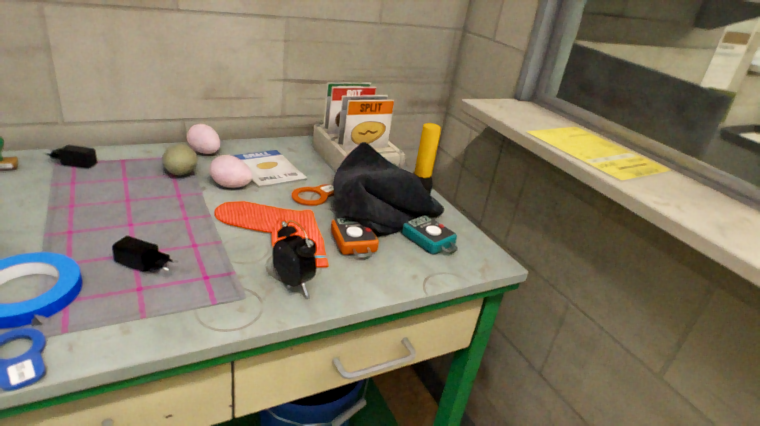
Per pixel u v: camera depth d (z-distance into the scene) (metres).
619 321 0.948
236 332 0.594
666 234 0.844
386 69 1.219
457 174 1.359
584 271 1.010
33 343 0.526
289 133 1.184
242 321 0.612
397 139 1.343
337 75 1.166
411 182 0.858
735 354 0.765
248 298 0.650
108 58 0.930
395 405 1.566
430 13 1.197
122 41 0.927
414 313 0.724
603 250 0.962
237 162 0.880
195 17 0.964
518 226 1.168
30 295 0.598
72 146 0.889
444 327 0.809
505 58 1.141
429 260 0.789
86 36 0.896
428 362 1.615
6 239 0.684
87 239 0.709
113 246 0.656
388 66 1.217
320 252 0.757
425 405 1.582
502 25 1.136
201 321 0.601
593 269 0.989
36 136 0.939
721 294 0.774
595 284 0.989
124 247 0.654
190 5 0.949
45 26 0.860
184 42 0.977
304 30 1.076
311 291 0.681
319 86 1.159
